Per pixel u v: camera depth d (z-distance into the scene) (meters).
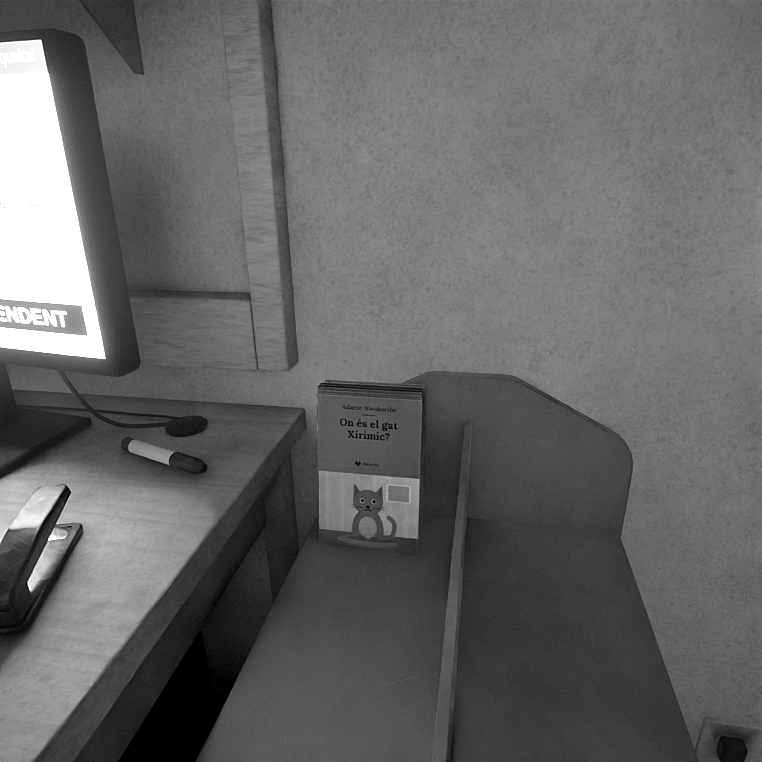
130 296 0.743
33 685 0.376
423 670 0.506
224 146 0.691
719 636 0.825
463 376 0.656
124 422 0.765
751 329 0.659
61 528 0.526
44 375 0.871
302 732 0.452
